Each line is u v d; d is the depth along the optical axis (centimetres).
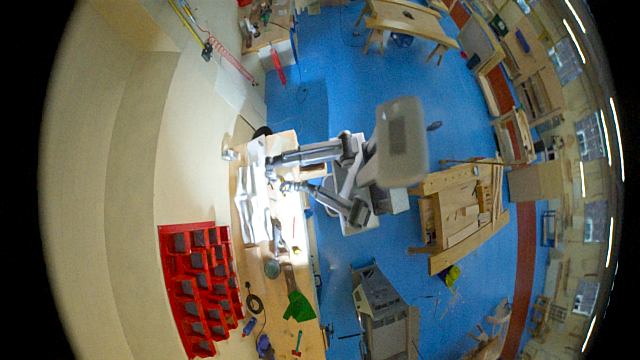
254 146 122.6
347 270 194.2
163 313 32.2
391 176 33.7
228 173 119.8
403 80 233.8
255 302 105.1
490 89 245.2
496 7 237.5
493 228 133.1
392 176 33.5
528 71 170.5
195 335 41.3
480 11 332.4
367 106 225.0
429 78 237.0
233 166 120.4
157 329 26.2
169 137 54.4
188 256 58.8
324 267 194.8
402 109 32.7
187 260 57.2
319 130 219.2
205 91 86.4
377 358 91.4
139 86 34.5
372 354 92.8
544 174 101.1
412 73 237.0
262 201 113.5
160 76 45.0
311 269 120.5
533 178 130.7
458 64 248.8
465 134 222.6
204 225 79.2
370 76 233.2
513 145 224.6
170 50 47.6
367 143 97.1
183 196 64.5
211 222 87.2
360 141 102.2
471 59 226.4
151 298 29.7
